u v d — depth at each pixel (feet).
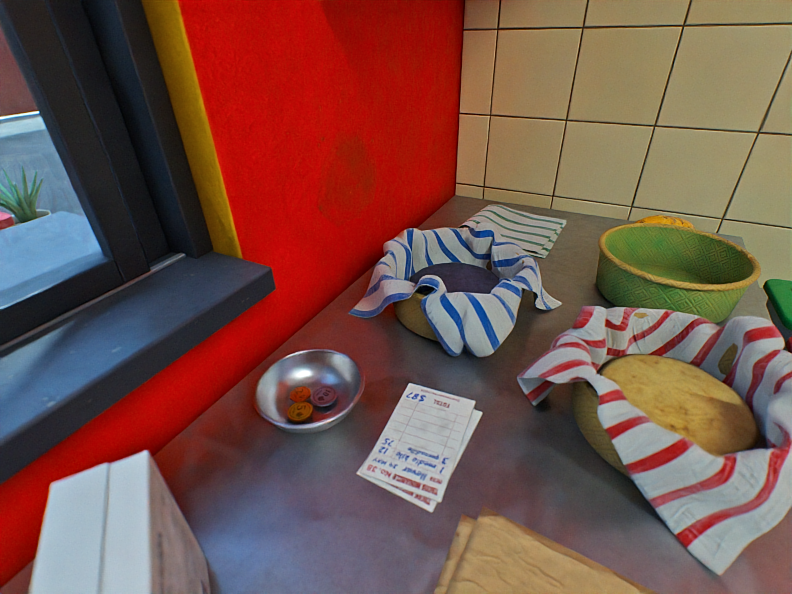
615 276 1.868
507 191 3.115
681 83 2.357
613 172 2.731
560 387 1.519
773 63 2.152
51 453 1.084
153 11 1.152
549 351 1.348
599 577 0.999
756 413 1.305
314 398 1.459
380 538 1.089
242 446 1.338
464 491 1.192
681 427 1.212
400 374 1.594
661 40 2.307
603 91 2.542
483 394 1.499
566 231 2.627
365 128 2.010
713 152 2.442
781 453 0.987
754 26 2.119
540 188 2.994
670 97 2.409
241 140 1.385
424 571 1.021
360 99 1.920
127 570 0.640
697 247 2.078
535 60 2.625
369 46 1.887
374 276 1.861
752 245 2.577
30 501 1.066
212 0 1.185
